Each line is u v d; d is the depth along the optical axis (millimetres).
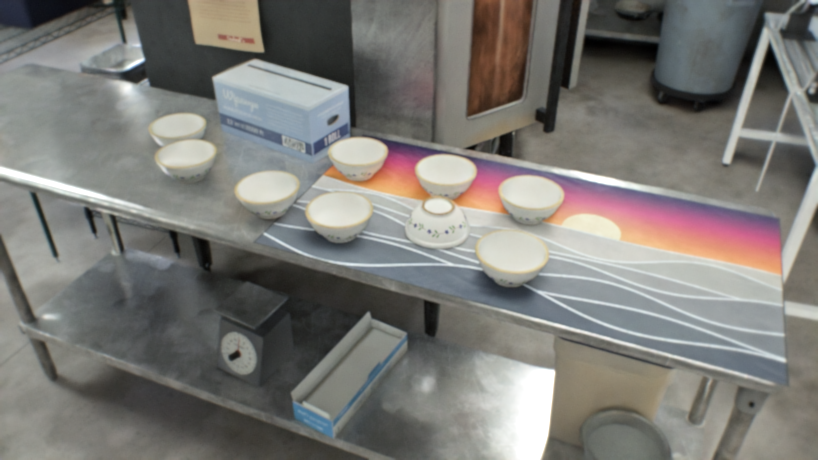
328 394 1946
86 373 2427
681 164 3679
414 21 1861
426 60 1909
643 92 4449
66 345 2187
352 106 2090
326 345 2170
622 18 4801
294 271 2907
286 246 1539
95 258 2972
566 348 1697
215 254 3001
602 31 4616
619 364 1653
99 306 2314
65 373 2427
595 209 1671
